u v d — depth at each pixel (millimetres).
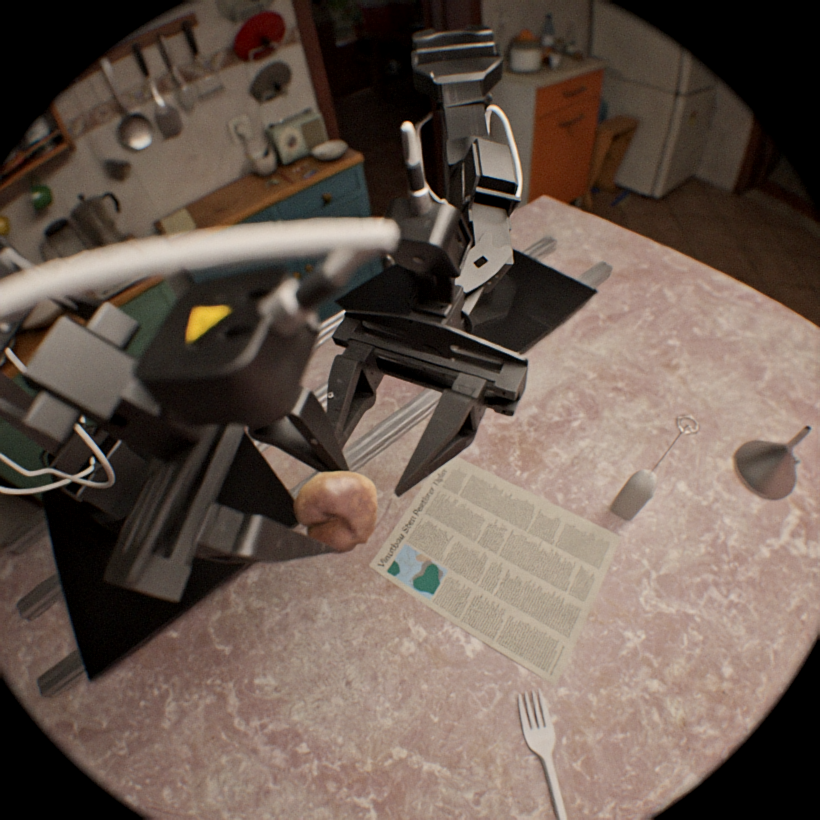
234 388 111
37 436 446
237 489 631
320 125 1462
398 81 4823
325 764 440
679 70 1838
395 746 443
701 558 509
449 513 599
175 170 1343
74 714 491
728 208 2397
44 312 1029
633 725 417
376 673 493
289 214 1454
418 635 512
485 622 509
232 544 186
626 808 366
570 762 408
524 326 745
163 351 121
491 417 685
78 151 1109
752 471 542
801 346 676
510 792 400
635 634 473
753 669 420
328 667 504
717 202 2447
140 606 542
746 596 471
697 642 454
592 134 2150
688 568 505
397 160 3319
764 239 2181
